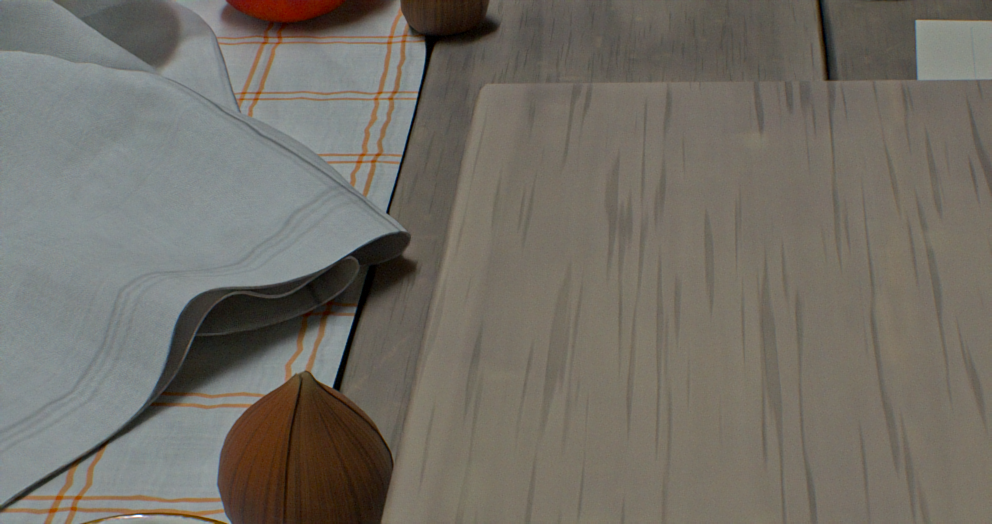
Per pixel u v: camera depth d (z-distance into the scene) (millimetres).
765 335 174
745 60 715
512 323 178
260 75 722
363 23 757
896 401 165
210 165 606
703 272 183
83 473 520
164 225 600
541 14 758
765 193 196
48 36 666
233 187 600
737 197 195
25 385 552
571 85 218
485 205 196
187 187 606
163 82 627
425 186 646
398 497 157
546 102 215
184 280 553
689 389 168
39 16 666
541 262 186
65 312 565
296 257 576
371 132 679
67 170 629
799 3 755
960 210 191
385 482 479
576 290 182
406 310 582
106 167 626
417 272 600
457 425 165
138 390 540
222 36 753
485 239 190
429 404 167
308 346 567
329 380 552
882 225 189
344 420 471
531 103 215
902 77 698
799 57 715
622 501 155
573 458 160
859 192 195
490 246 189
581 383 169
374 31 751
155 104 626
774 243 187
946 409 163
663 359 172
